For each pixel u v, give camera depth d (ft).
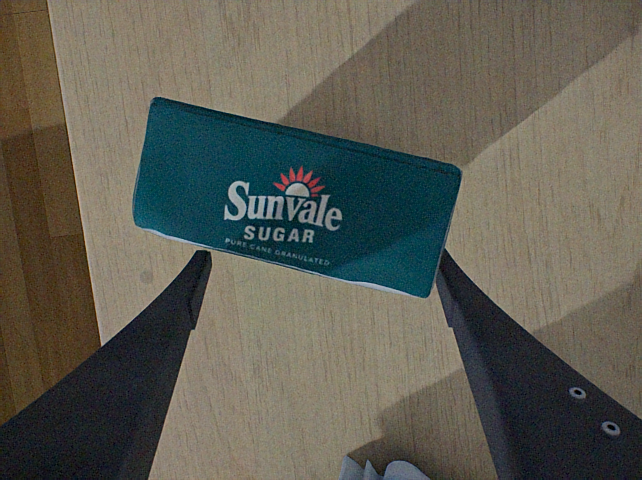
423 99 1.017
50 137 3.231
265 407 1.112
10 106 3.216
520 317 1.065
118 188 1.063
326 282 1.071
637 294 1.049
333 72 1.017
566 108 1.008
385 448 1.113
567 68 0.999
